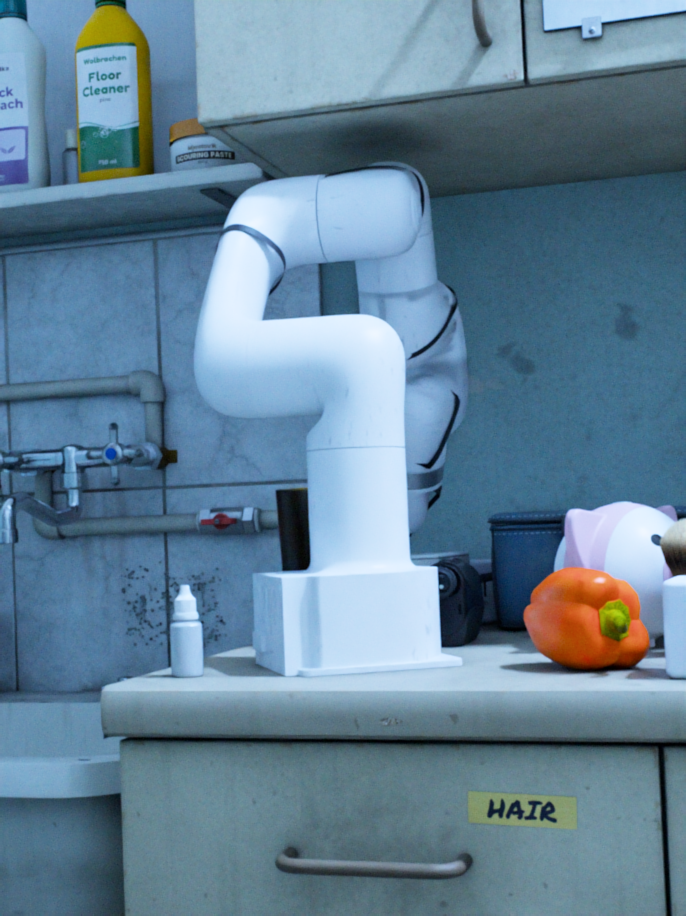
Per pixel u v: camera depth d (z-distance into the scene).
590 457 1.510
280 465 1.606
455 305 1.388
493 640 1.266
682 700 0.896
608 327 1.507
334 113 1.226
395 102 1.209
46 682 1.689
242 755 1.005
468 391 1.552
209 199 1.562
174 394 1.648
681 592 0.930
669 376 1.487
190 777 1.017
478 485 1.546
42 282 1.704
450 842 0.958
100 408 1.677
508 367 1.539
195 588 1.634
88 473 1.679
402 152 1.366
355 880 0.978
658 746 0.924
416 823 0.966
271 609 1.075
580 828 0.932
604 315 1.509
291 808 0.993
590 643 0.981
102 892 1.210
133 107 1.573
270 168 1.408
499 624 1.365
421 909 0.963
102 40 1.578
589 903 0.929
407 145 1.340
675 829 0.914
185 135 1.525
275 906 0.995
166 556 1.648
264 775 1.000
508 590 1.350
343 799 0.982
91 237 1.689
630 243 1.502
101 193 1.527
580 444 1.513
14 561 1.709
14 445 1.710
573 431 1.516
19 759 1.190
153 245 1.662
